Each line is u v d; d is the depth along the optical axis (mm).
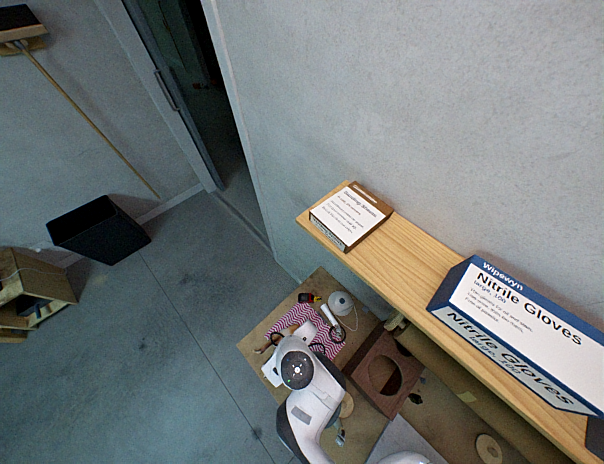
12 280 1399
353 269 422
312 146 569
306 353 437
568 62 207
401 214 488
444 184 371
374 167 460
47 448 1277
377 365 871
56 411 1368
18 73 1111
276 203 1038
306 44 397
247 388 1444
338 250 438
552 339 291
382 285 399
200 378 1470
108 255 1804
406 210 470
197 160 2023
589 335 294
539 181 277
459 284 331
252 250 2003
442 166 355
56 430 1320
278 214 1118
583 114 219
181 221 2170
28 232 1556
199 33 3412
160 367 1501
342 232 420
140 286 1807
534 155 265
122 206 1909
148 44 1268
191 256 1962
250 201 2322
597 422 288
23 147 1282
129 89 1451
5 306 1534
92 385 1442
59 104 1275
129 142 1642
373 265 421
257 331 949
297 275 1714
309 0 345
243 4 444
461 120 297
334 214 443
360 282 894
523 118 252
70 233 1717
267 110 615
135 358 1528
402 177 425
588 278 304
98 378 1463
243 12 458
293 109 533
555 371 271
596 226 264
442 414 804
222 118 3171
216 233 2099
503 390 316
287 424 419
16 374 1469
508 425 511
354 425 784
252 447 1290
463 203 368
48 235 1654
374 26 303
